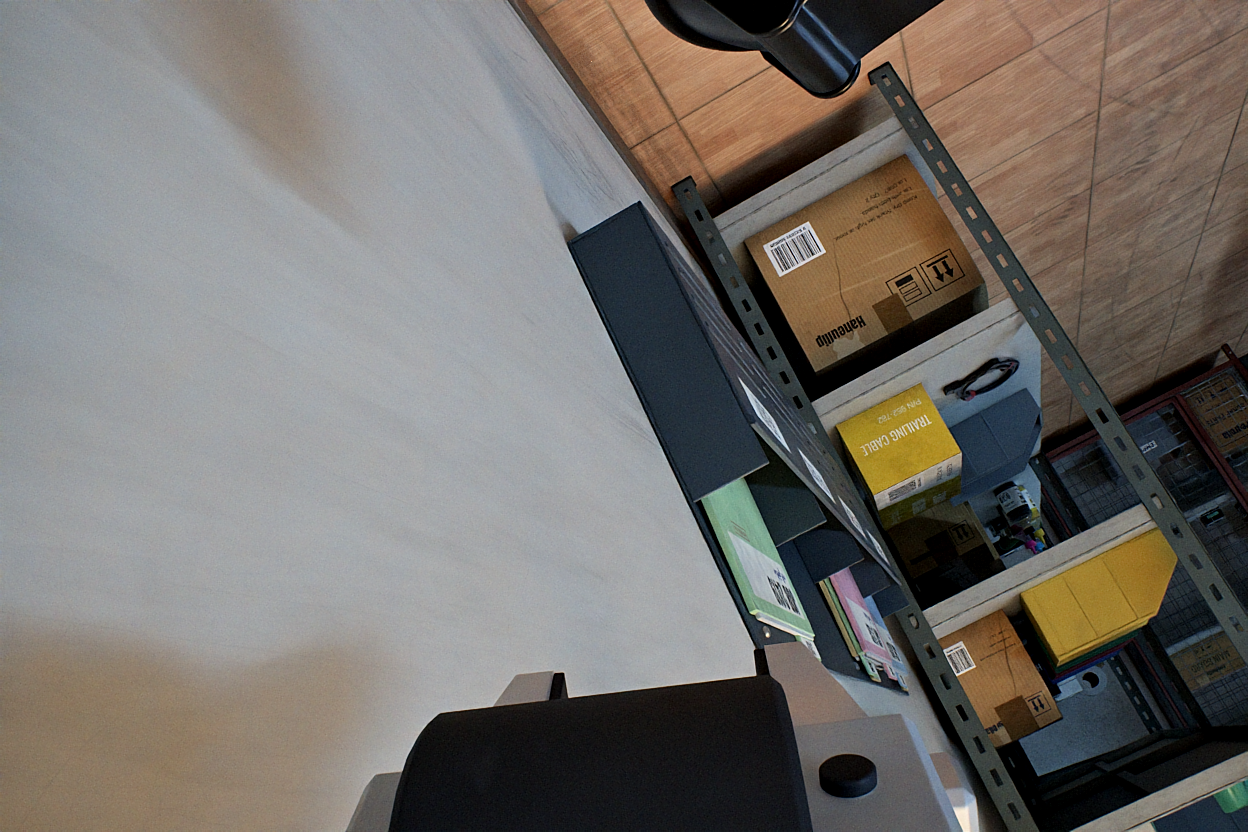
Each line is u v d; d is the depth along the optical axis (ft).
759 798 0.291
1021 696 6.153
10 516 0.657
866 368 6.959
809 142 7.203
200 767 0.697
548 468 1.737
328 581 0.953
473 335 1.729
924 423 6.418
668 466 2.682
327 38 1.823
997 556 9.654
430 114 2.241
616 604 1.702
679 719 0.321
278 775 0.762
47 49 0.973
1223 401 16.482
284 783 0.764
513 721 0.334
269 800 0.741
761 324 6.575
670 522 2.374
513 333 1.962
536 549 1.491
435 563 1.172
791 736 0.310
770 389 3.875
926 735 5.287
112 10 1.133
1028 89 7.747
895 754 0.420
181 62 1.226
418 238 1.721
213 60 1.316
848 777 0.398
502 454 1.563
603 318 2.858
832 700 0.603
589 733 0.320
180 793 0.670
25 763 0.580
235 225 1.142
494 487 1.462
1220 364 17.589
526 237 2.506
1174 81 8.535
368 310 1.367
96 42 1.065
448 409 1.452
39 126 0.899
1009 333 6.387
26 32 0.955
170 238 1.003
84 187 0.914
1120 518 5.730
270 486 0.945
